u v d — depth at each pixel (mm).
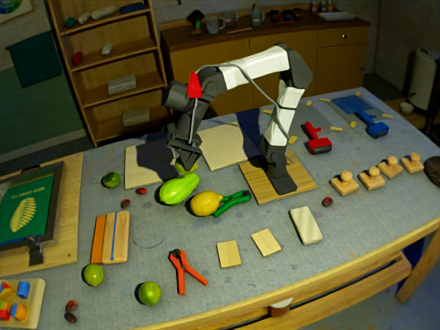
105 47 2451
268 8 2843
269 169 1056
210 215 995
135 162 1227
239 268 835
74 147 3031
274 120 936
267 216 966
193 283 812
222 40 2364
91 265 814
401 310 1429
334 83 2939
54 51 2452
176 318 739
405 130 1231
